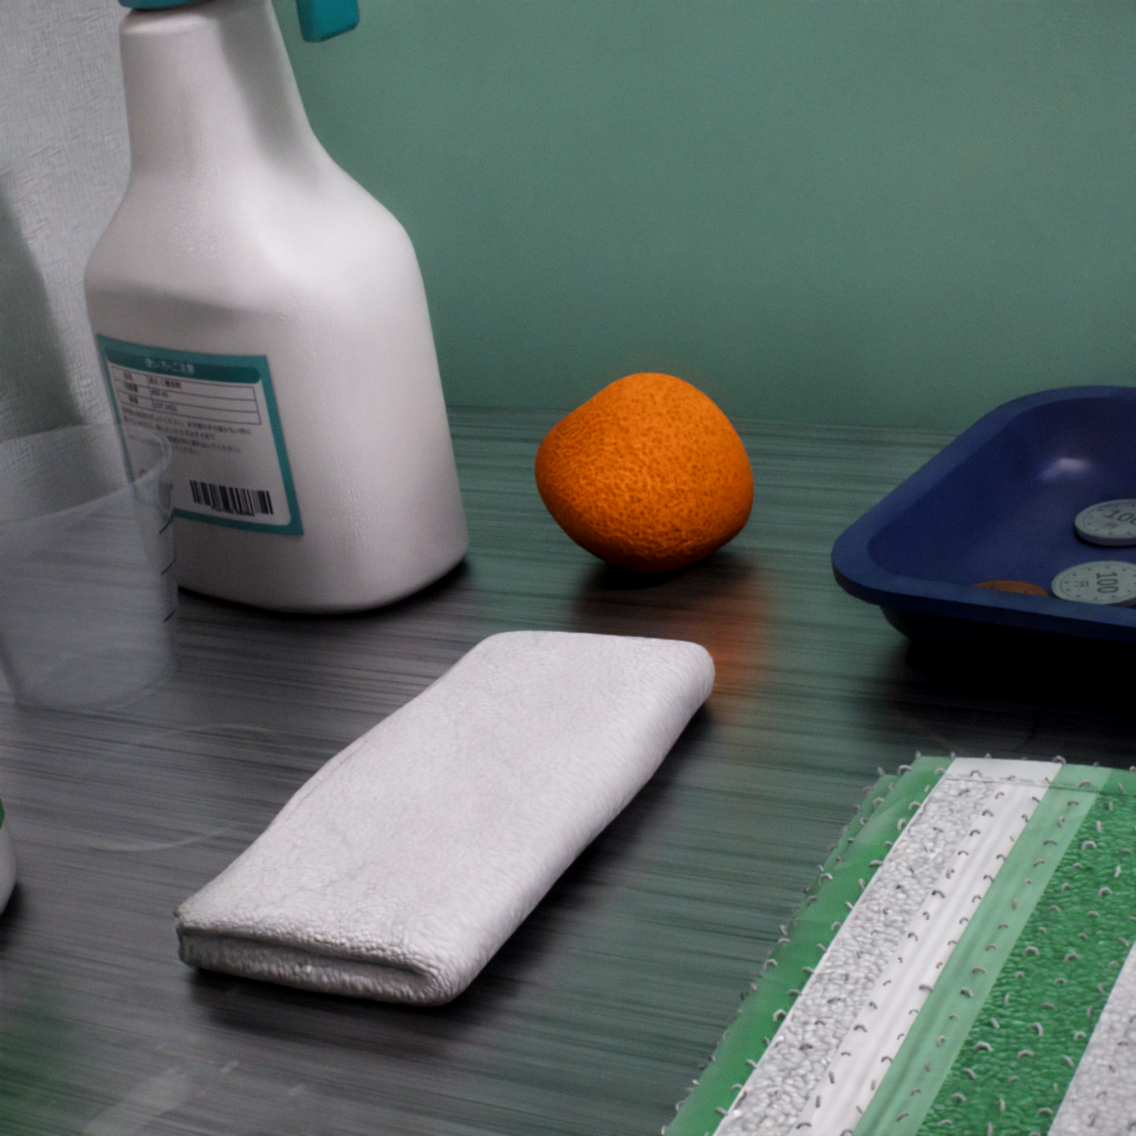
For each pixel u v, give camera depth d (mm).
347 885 487
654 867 507
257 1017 479
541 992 473
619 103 732
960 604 544
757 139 715
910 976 431
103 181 744
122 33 607
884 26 682
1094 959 426
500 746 528
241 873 498
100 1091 464
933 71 681
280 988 487
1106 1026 408
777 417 752
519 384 792
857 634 587
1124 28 649
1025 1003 418
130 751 588
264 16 608
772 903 488
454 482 646
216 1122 450
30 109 714
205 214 608
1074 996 417
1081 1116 388
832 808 517
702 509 617
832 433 699
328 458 617
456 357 799
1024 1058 404
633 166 739
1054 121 670
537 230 764
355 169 787
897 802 484
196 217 608
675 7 710
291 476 620
